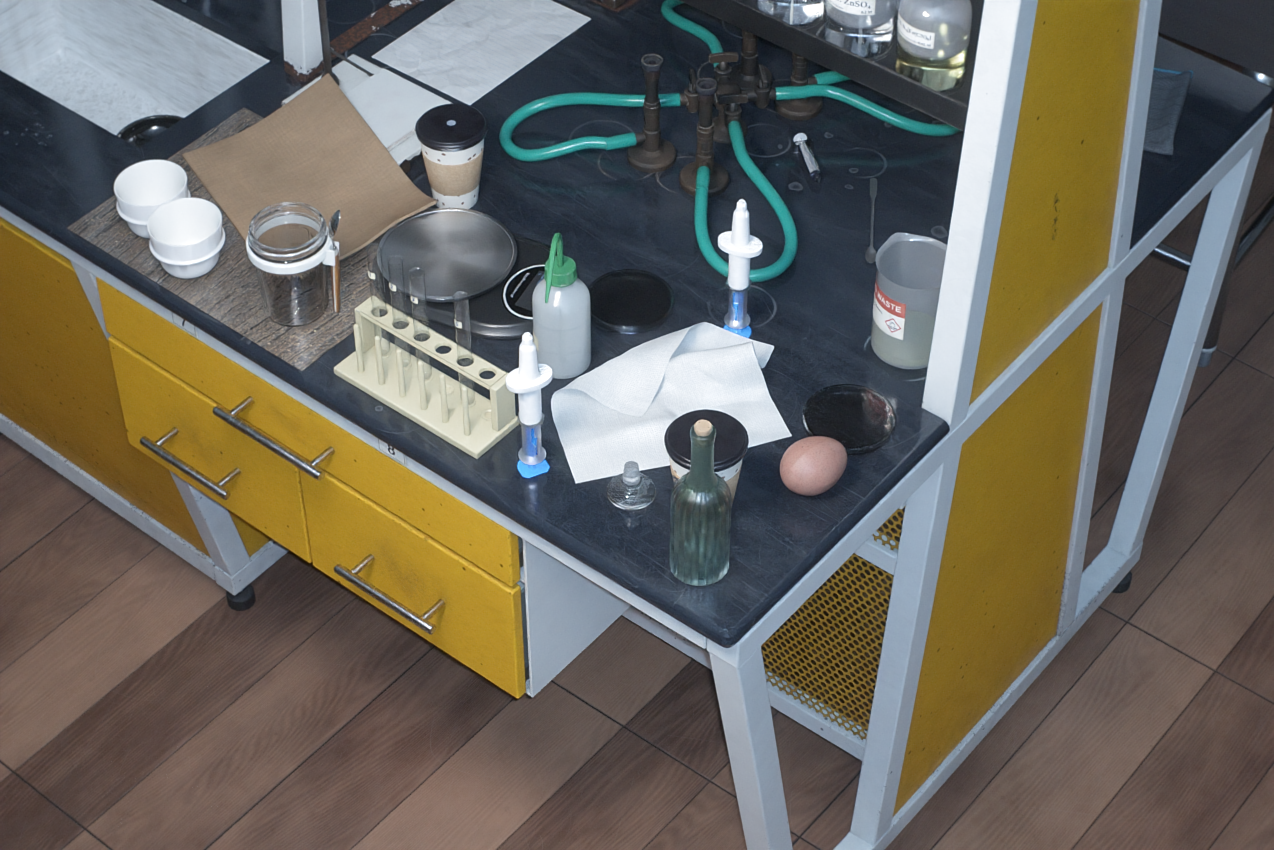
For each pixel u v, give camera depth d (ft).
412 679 11.034
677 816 10.494
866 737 9.855
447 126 9.028
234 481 9.510
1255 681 11.028
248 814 10.479
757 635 7.907
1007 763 10.700
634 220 9.211
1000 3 7.357
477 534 8.505
